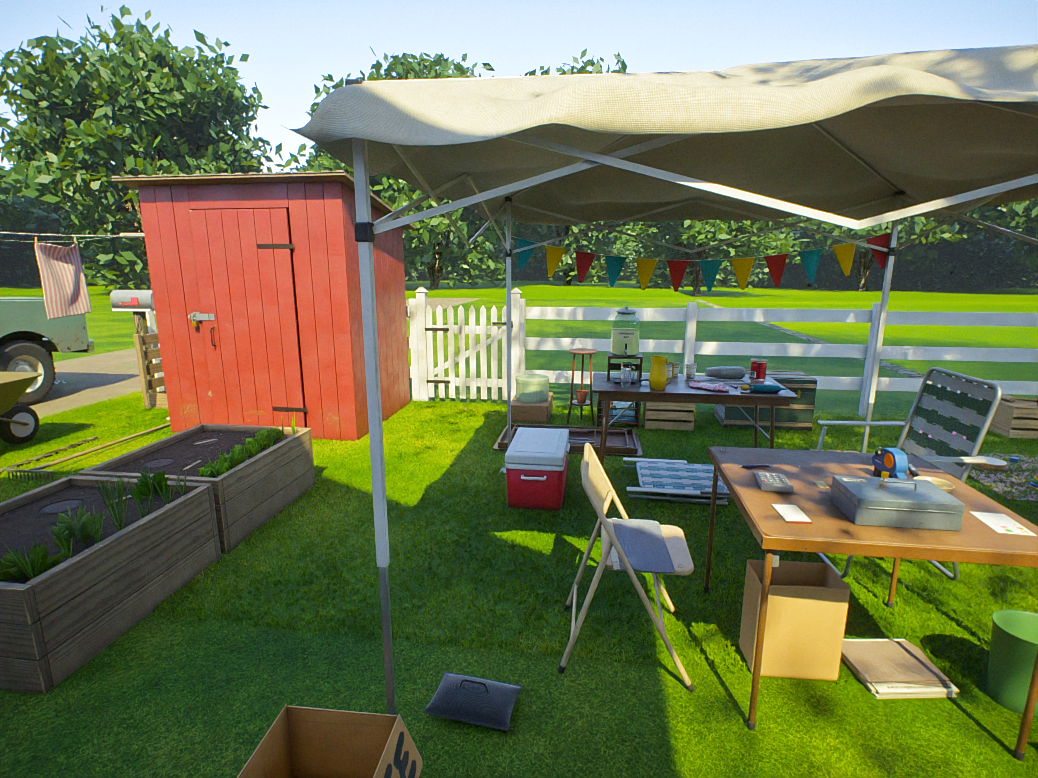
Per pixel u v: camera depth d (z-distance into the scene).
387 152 1.671
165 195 4.620
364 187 1.426
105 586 2.216
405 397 6.035
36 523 2.472
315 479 3.953
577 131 2.142
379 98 1.344
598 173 3.272
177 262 4.732
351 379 4.728
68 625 2.064
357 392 4.813
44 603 1.970
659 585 2.399
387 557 1.662
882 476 1.846
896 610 2.432
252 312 4.703
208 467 2.995
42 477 4.009
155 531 2.462
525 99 1.523
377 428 1.563
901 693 1.977
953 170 2.492
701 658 2.148
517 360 6.007
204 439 3.666
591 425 5.274
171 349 4.918
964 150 2.214
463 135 1.299
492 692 1.889
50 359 6.271
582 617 2.025
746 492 1.975
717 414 5.454
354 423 4.810
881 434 5.005
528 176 2.681
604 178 3.289
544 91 1.575
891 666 2.069
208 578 2.690
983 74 1.549
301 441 3.667
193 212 4.591
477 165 2.204
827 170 3.052
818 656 2.031
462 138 1.288
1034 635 1.985
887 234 3.454
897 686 1.987
